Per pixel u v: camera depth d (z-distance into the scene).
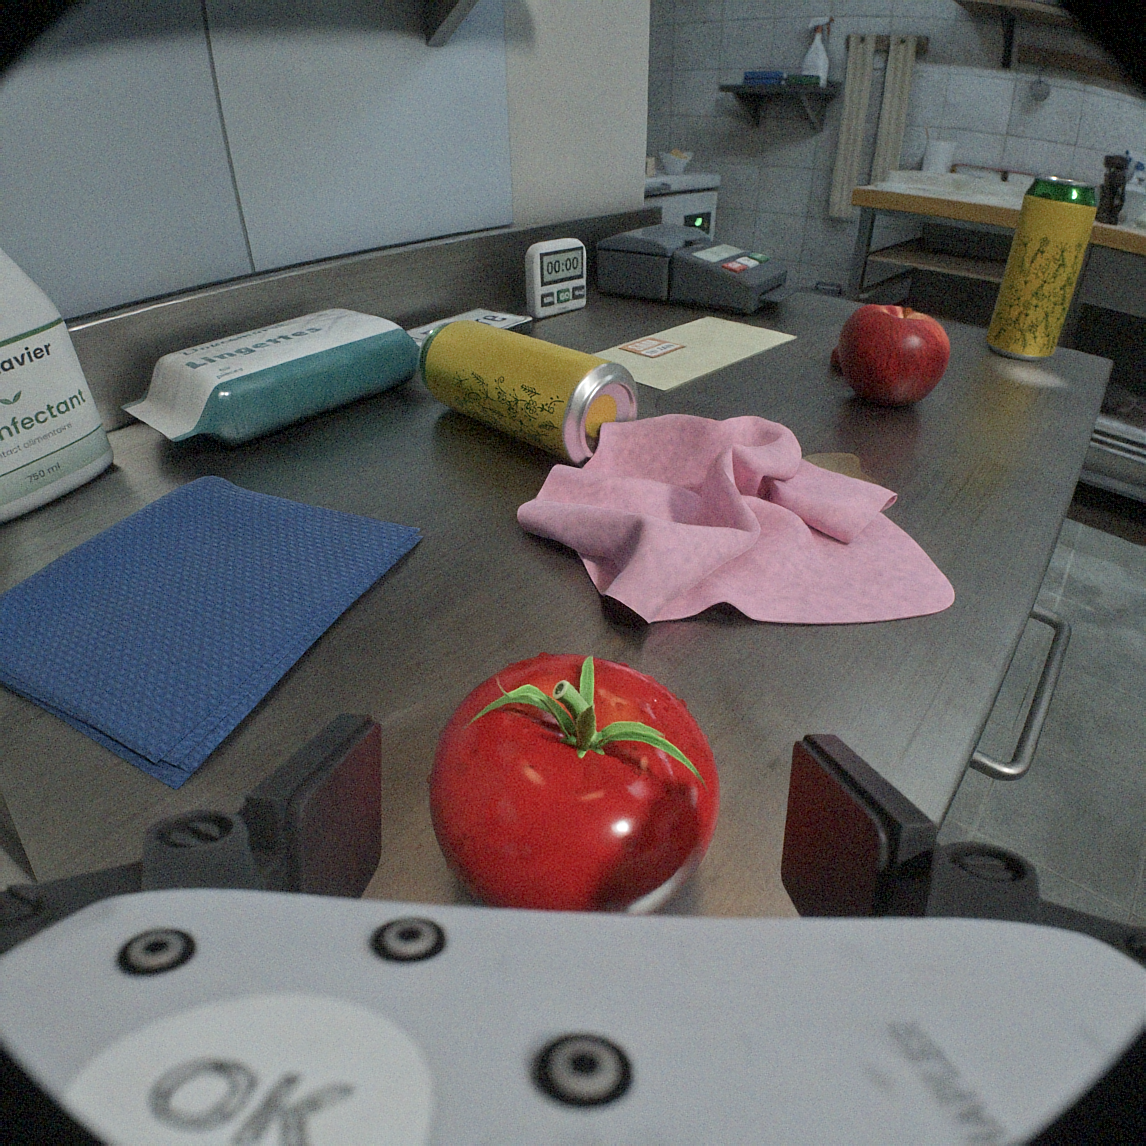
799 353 0.559
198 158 0.439
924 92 2.210
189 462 0.402
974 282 2.419
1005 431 0.425
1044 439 0.415
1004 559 0.301
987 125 2.126
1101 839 1.064
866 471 0.376
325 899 0.055
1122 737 1.251
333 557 0.301
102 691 0.231
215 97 0.430
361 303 0.566
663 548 0.262
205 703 0.227
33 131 0.351
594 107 0.710
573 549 0.314
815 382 0.499
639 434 0.369
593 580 0.291
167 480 0.383
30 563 0.312
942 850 0.079
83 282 0.417
